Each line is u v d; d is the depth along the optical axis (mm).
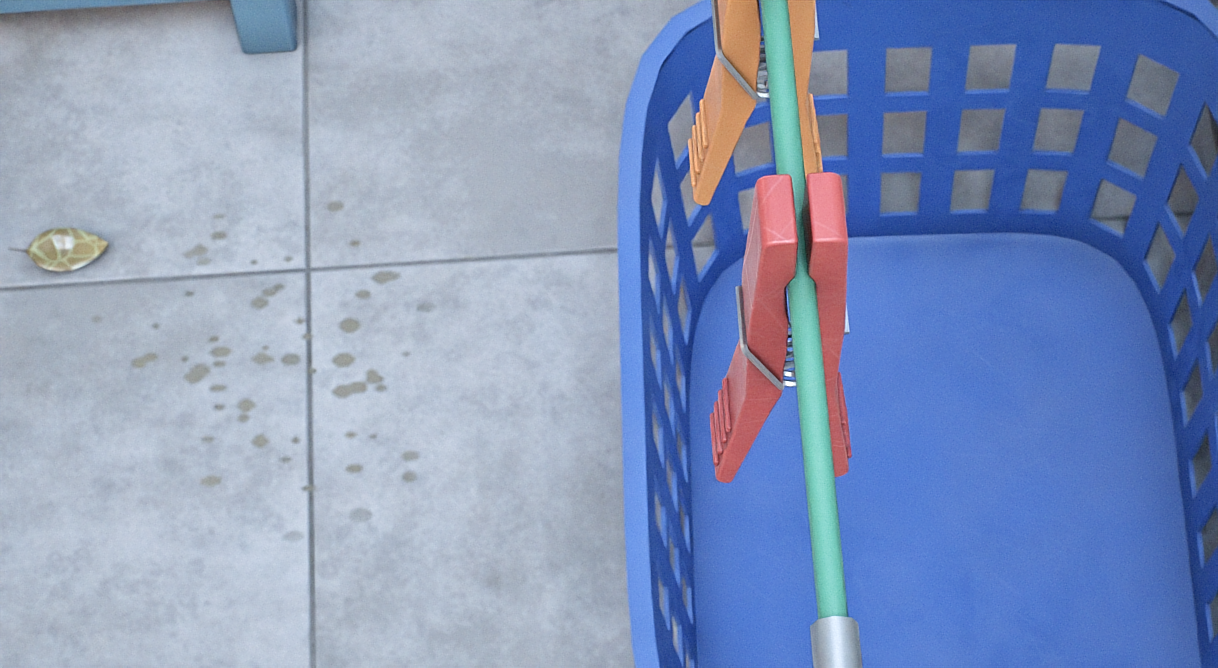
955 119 2032
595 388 2098
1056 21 1951
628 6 2238
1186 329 2106
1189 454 2027
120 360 2117
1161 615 2007
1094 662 1994
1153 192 2046
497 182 2174
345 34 2234
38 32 2241
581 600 2027
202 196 2175
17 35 2241
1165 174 2024
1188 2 1914
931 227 2131
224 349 2118
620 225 1852
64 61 2229
